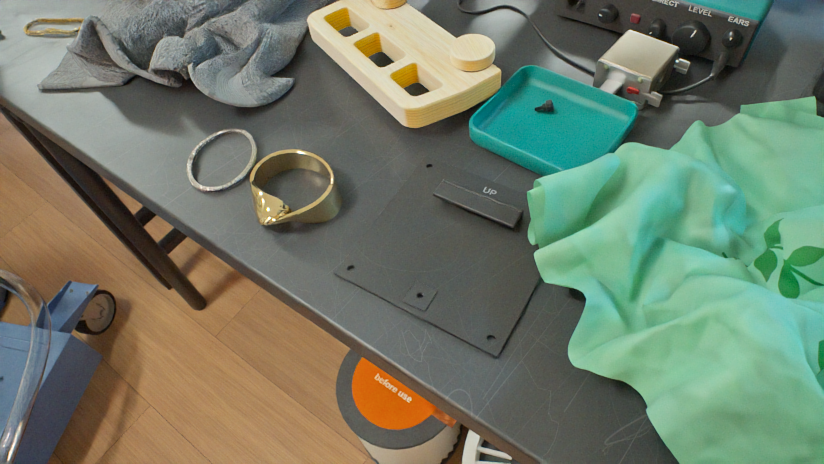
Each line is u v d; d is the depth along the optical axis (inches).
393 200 14.32
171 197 15.36
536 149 14.98
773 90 15.70
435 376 11.39
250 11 18.89
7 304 50.18
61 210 57.15
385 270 13.00
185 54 17.19
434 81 15.76
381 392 32.40
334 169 15.40
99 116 18.06
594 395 10.81
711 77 15.55
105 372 44.86
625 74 15.21
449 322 12.00
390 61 18.27
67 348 38.86
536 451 10.27
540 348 11.54
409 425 31.04
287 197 14.92
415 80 16.64
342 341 12.98
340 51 16.86
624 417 10.49
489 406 10.89
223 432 40.84
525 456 10.42
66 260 52.80
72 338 39.27
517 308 12.04
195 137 16.87
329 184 15.06
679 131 15.03
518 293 12.27
